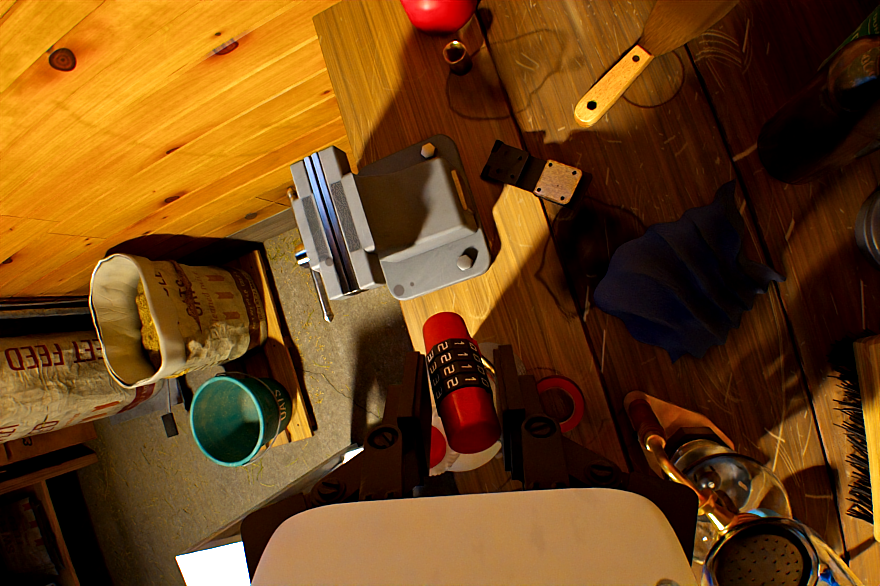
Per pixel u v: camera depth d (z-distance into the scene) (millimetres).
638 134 502
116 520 1917
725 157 480
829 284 456
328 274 464
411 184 493
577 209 493
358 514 116
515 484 548
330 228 462
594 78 512
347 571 100
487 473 556
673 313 483
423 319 572
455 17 526
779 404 472
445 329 201
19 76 559
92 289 1227
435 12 510
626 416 514
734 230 463
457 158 541
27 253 1075
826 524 460
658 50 484
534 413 161
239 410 1633
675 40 479
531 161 520
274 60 744
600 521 107
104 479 1927
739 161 476
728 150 483
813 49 451
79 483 1976
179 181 1027
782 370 471
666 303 486
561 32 520
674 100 491
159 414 1823
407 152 556
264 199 1297
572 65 518
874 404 385
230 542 846
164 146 869
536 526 107
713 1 467
